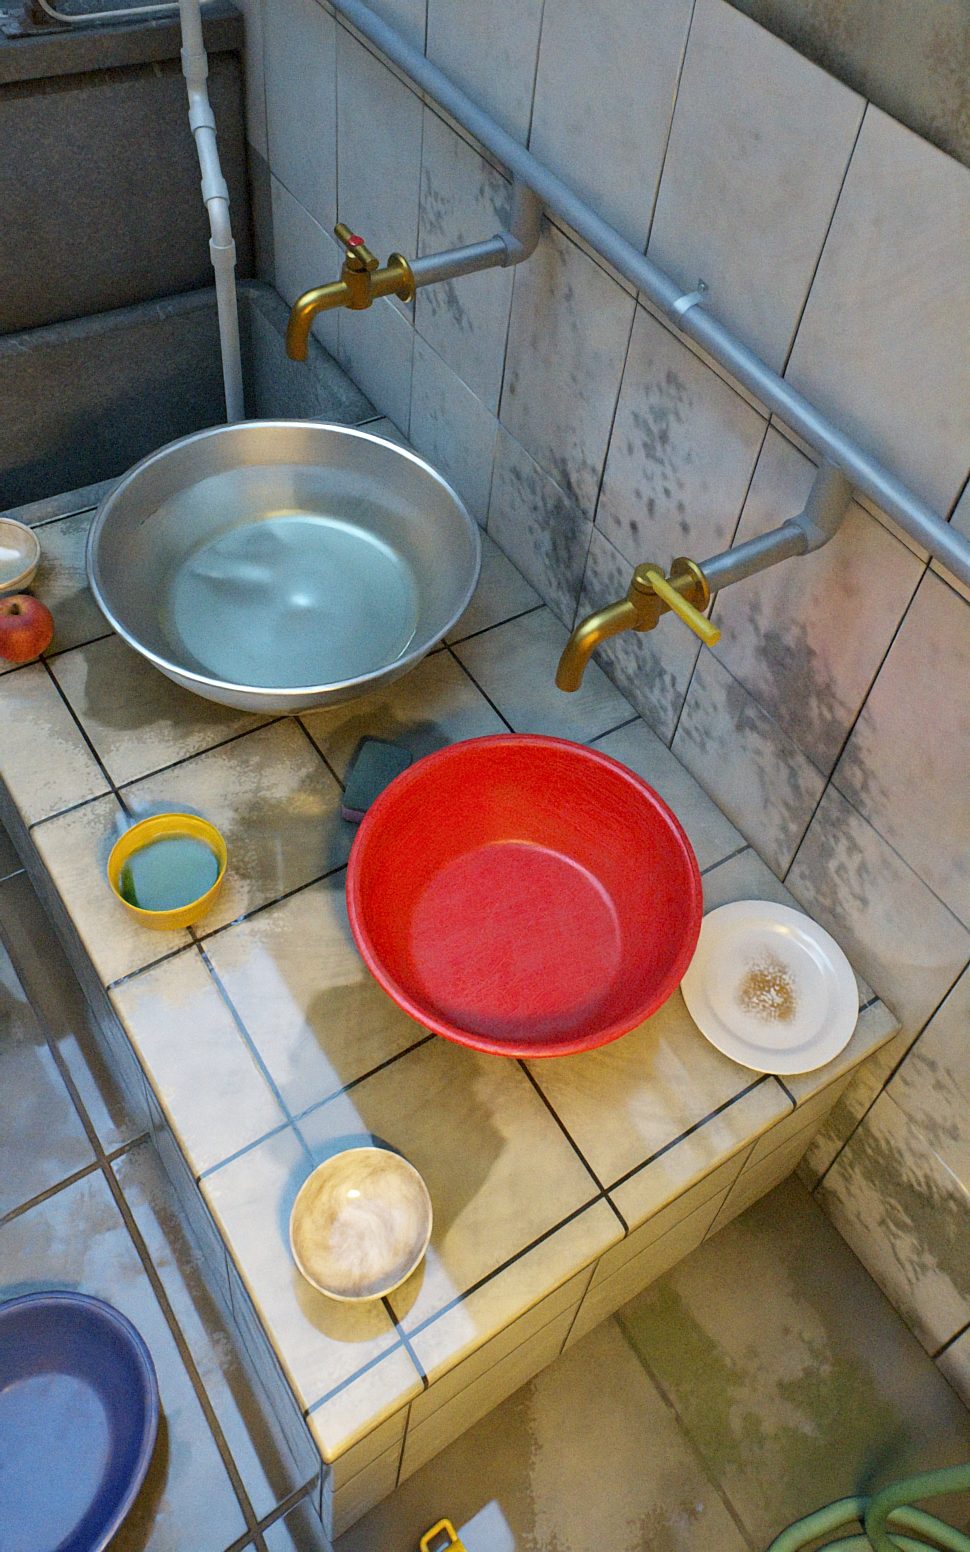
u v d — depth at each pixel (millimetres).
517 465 1605
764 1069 1264
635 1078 1259
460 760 1352
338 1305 1100
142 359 1981
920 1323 1517
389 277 1279
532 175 1291
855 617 1182
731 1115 1248
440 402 1719
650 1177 1201
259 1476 1373
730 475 1261
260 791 1417
